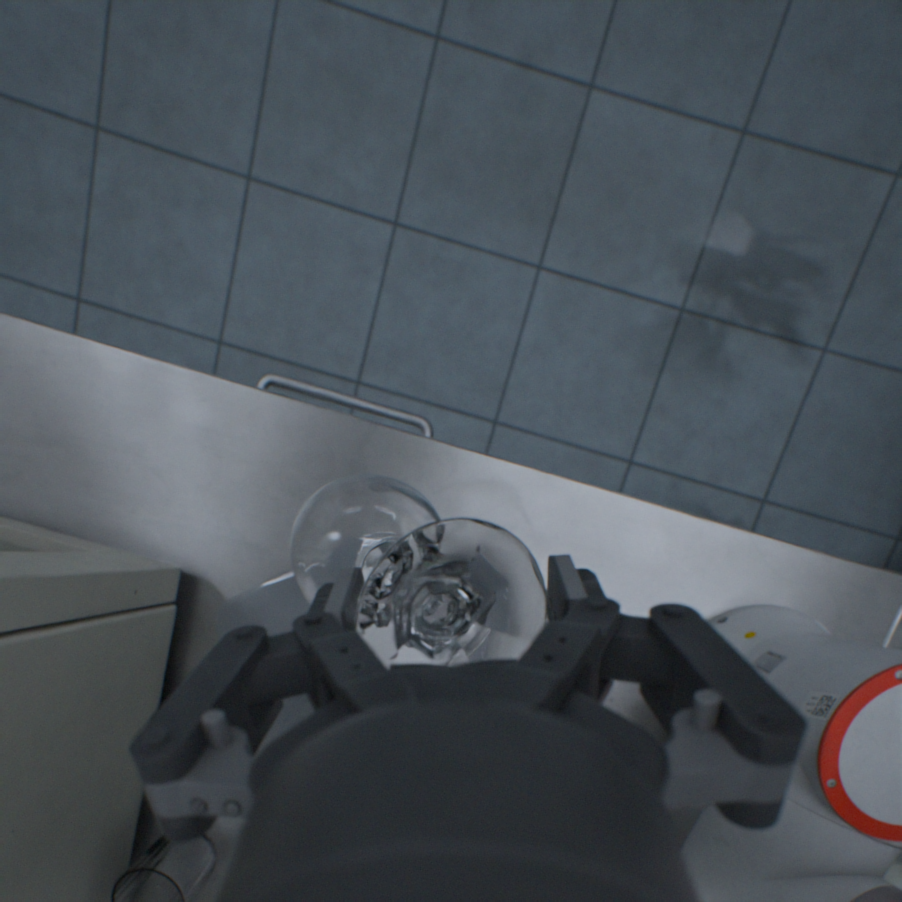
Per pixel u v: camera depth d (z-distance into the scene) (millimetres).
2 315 548
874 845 405
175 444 566
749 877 428
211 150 1251
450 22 1192
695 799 127
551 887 65
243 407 557
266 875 75
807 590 574
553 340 1301
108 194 1275
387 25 1197
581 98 1209
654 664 166
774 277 1262
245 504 576
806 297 1268
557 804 76
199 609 599
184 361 1337
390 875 66
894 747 387
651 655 165
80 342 550
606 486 1361
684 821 628
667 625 157
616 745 121
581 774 83
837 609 576
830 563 568
